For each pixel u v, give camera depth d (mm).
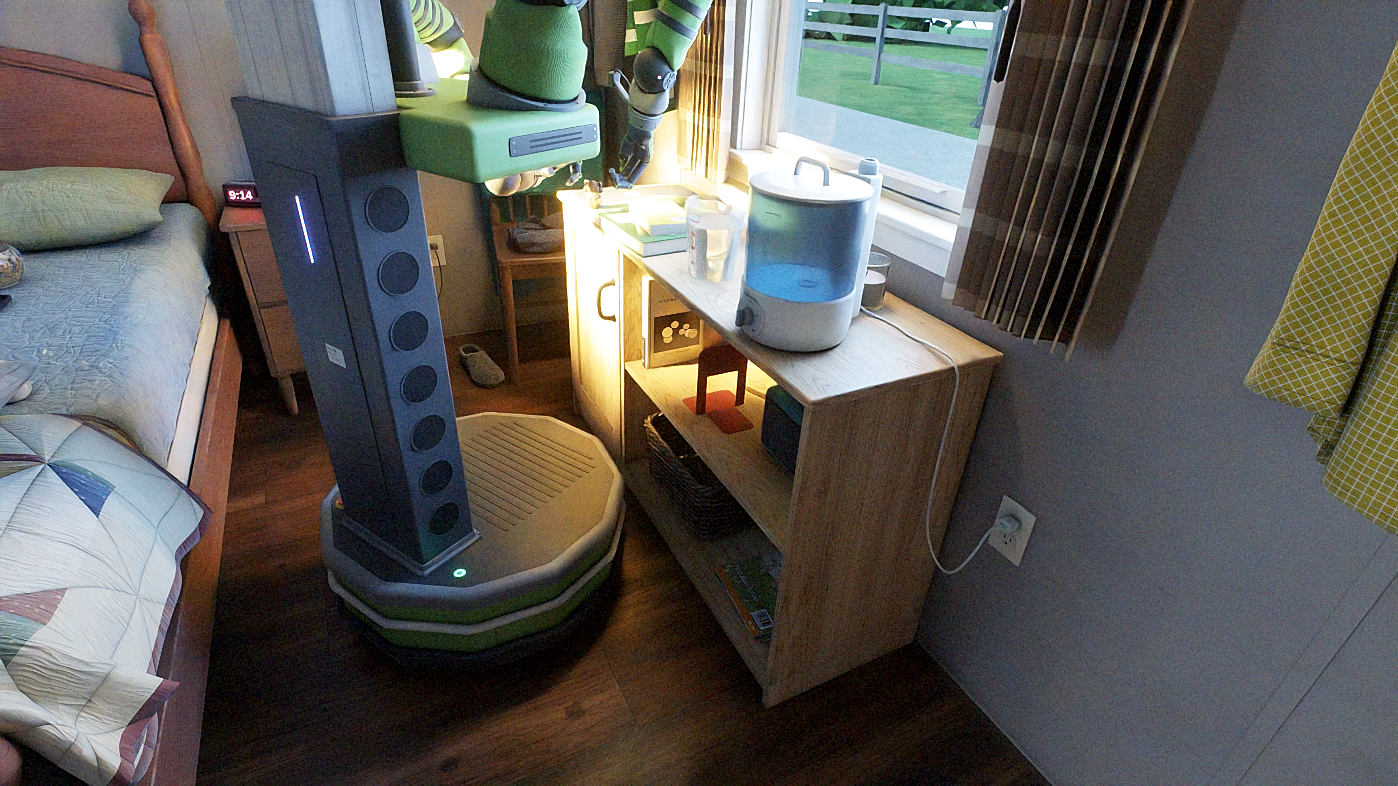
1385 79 600
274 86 937
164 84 1894
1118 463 1013
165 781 891
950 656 1426
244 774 1193
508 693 1354
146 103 1906
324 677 1364
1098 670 1113
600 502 1466
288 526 1729
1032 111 923
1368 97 696
